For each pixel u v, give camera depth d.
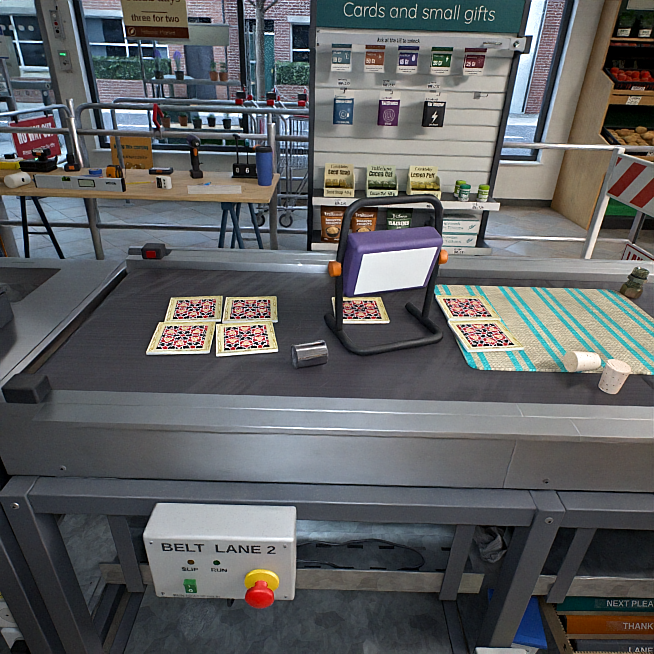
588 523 0.680
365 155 2.473
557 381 0.730
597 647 1.035
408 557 0.884
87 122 4.713
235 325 0.844
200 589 0.670
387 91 2.229
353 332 0.846
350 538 0.916
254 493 0.676
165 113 5.130
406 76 2.294
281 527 0.633
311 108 2.351
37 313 0.878
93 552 1.233
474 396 0.691
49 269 1.067
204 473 0.684
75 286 0.986
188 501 0.667
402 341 0.792
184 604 1.122
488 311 0.912
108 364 0.737
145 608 1.111
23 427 0.646
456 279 1.071
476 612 1.124
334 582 0.822
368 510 0.672
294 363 0.746
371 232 0.753
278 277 1.053
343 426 0.600
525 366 0.757
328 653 1.037
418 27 2.181
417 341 0.798
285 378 0.717
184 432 0.647
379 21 2.171
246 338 0.802
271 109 3.625
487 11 2.148
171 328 0.825
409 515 0.676
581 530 0.743
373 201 0.726
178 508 0.656
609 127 4.223
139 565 0.805
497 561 1.242
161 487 0.681
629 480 0.682
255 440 0.653
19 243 3.658
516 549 0.731
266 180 2.252
